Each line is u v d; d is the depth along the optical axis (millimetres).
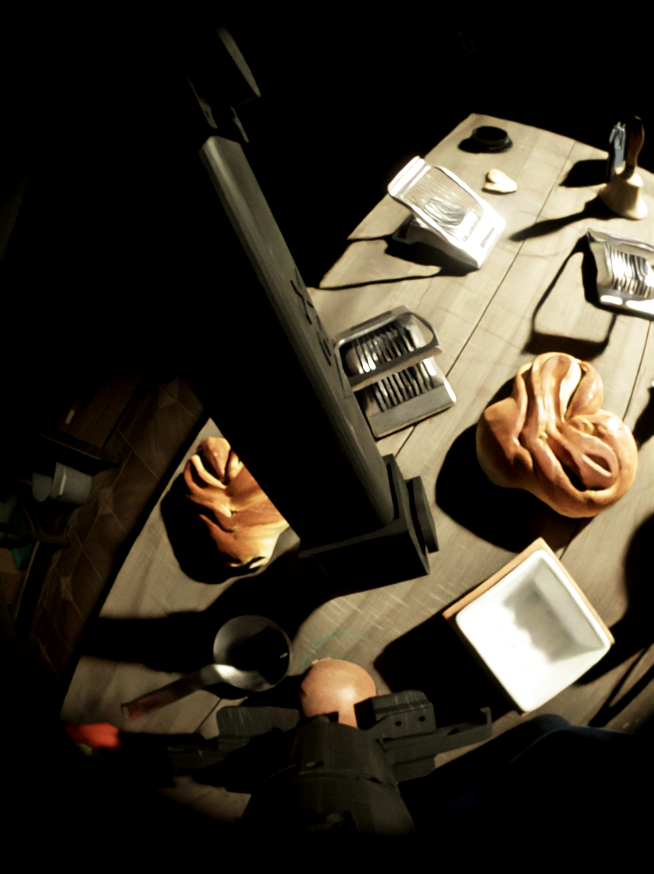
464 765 232
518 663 242
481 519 316
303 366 134
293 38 980
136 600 384
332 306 436
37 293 843
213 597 359
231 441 152
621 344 322
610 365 320
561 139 446
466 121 516
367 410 363
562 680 208
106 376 1239
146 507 1353
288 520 182
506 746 209
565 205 397
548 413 283
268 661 317
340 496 172
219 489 348
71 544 1433
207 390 137
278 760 97
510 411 299
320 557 193
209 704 317
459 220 407
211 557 375
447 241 382
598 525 280
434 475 341
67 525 1478
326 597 330
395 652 296
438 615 298
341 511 179
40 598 1407
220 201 98
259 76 956
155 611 372
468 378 361
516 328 363
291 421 147
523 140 463
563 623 243
